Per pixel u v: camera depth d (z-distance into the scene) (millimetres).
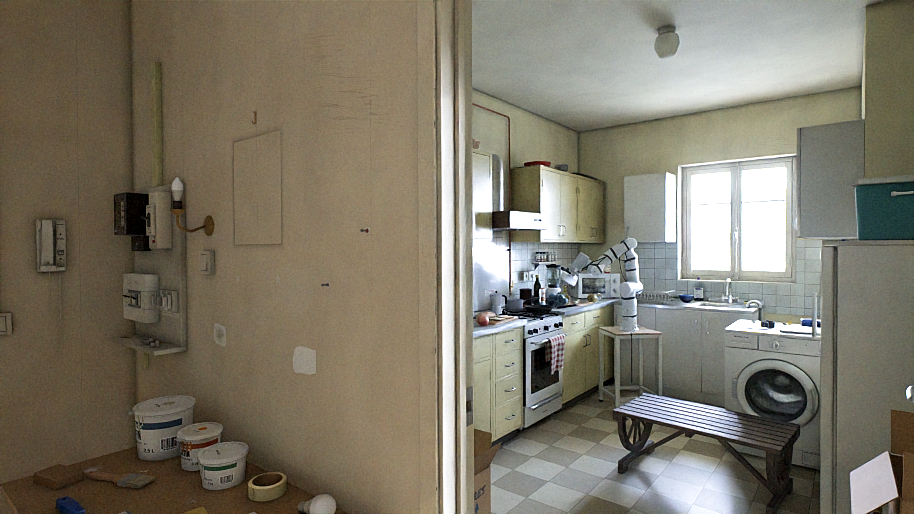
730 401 3396
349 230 1263
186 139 1857
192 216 1833
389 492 1182
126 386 2188
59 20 1999
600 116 5060
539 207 4414
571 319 4312
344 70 1267
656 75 3861
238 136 1612
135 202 1983
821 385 2432
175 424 1578
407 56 1125
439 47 1062
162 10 1980
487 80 3956
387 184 1172
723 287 4806
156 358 2065
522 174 4520
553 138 5276
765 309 4589
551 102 4564
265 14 1499
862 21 2951
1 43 1863
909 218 2263
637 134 5313
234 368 1649
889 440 2274
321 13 1325
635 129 5326
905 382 2237
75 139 2041
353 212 1252
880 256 2285
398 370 1157
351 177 1255
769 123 4554
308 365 1382
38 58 1948
